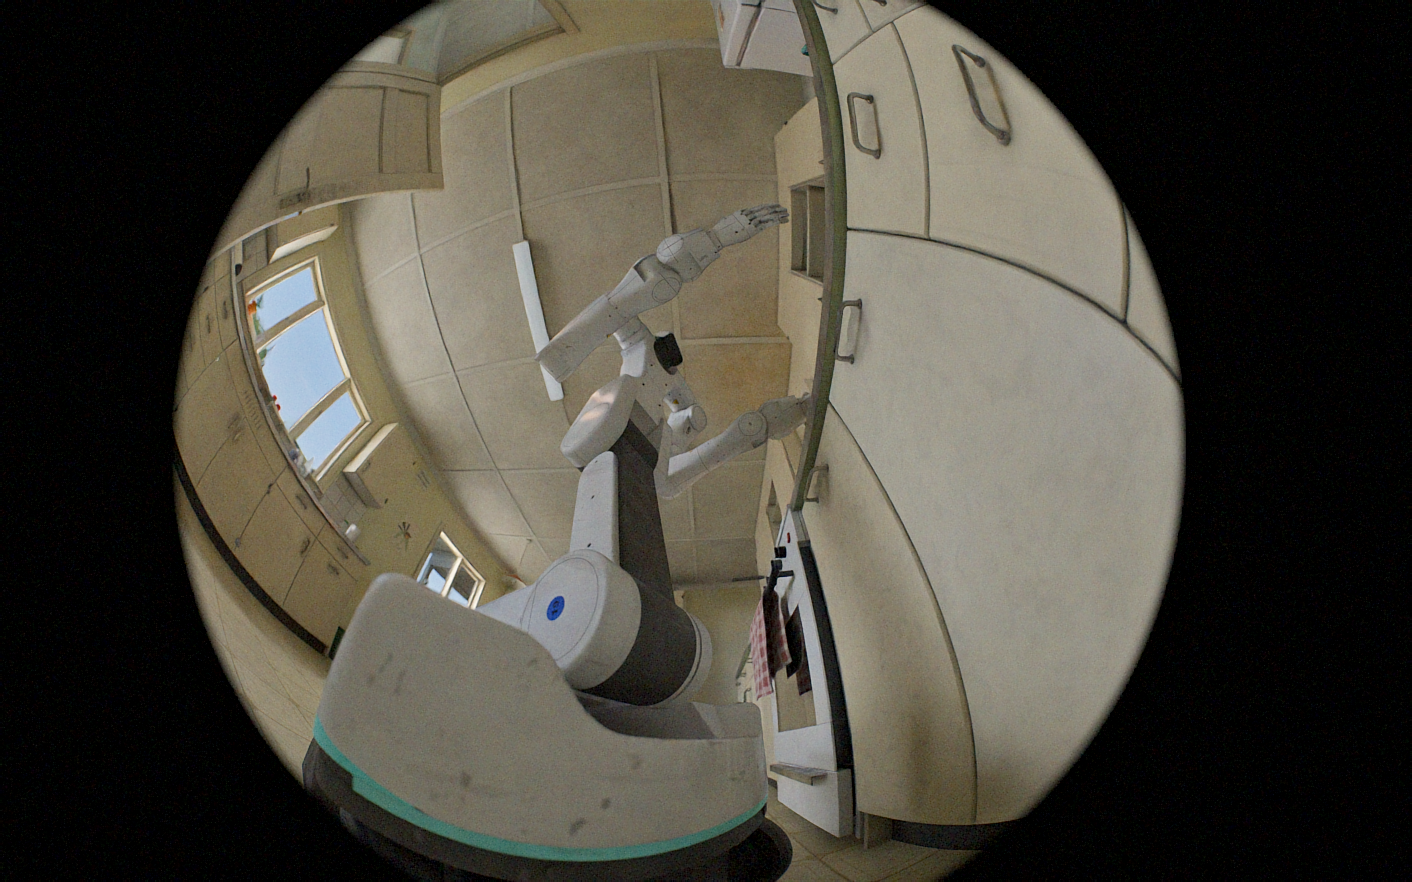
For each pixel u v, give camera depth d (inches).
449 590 115.99
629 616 10.59
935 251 8.43
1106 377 2.04
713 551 142.19
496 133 43.98
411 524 98.72
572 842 2.39
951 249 7.46
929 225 8.31
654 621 11.63
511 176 53.10
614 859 2.34
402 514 94.34
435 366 86.63
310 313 44.62
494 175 52.25
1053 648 2.74
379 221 51.35
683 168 55.30
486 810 2.15
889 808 5.80
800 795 15.72
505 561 160.08
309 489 39.52
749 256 68.64
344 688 2.20
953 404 9.43
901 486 13.63
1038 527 4.87
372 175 20.34
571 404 96.28
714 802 5.13
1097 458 2.61
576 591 11.36
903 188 8.72
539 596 12.41
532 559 155.30
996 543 6.78
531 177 54.42
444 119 35.56
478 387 92.21
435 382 90.43
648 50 31.69
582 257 69.25
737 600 154.24
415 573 95.16
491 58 19.52
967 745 4.20
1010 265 4.87
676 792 4.81
